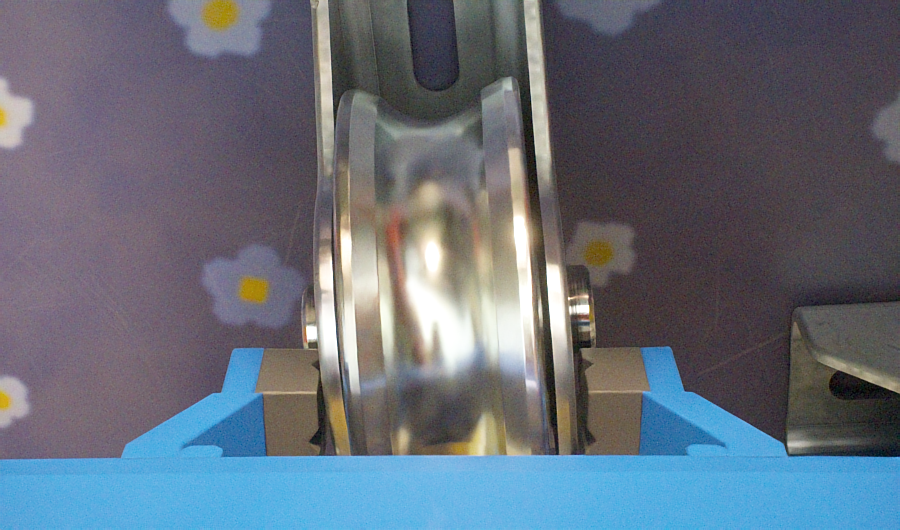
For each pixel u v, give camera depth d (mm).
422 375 220
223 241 302
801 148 292
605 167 294
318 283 230
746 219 300
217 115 289
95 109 288
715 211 299
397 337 217
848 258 304
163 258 304
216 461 196
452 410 221
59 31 280
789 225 301
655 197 297
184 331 313
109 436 326
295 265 305
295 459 196
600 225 301
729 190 297
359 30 277
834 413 318
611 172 295
